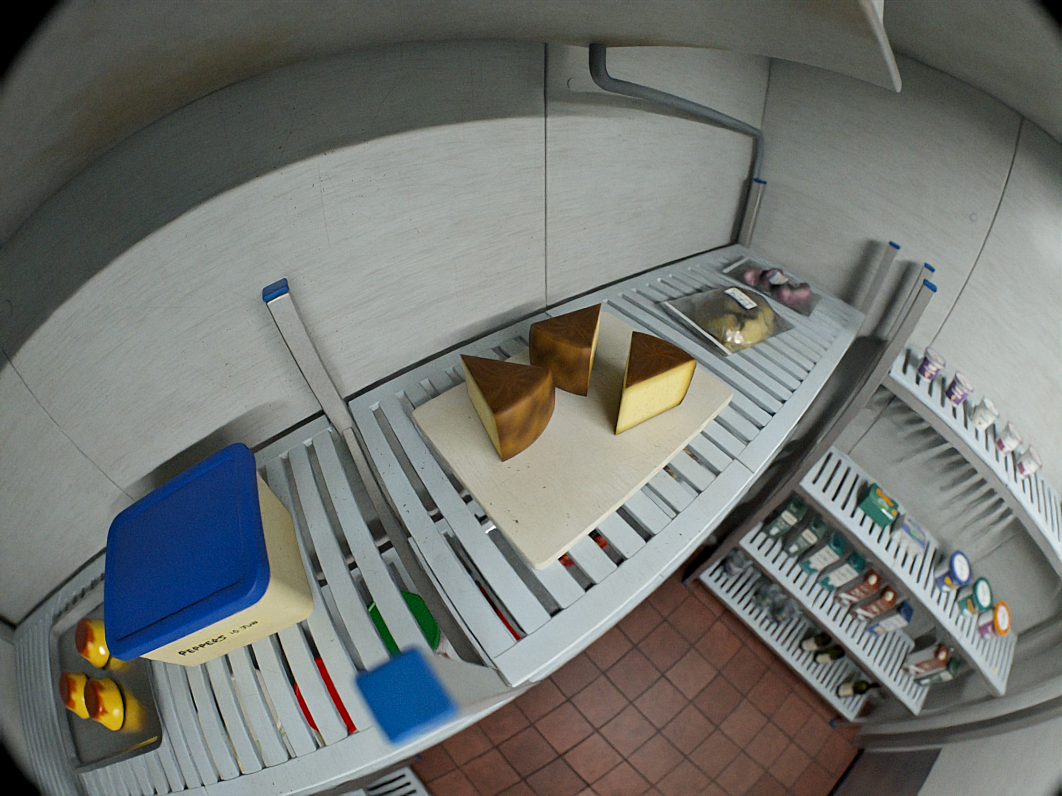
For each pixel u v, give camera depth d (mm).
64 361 166
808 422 1058
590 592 312
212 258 277
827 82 474
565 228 590
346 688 236
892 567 658
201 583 186
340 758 186
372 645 268
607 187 581
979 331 457
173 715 153
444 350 598
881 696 978
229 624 201
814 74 485
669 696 1295
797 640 1242
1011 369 395
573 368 426
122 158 127
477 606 303
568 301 715
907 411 725
